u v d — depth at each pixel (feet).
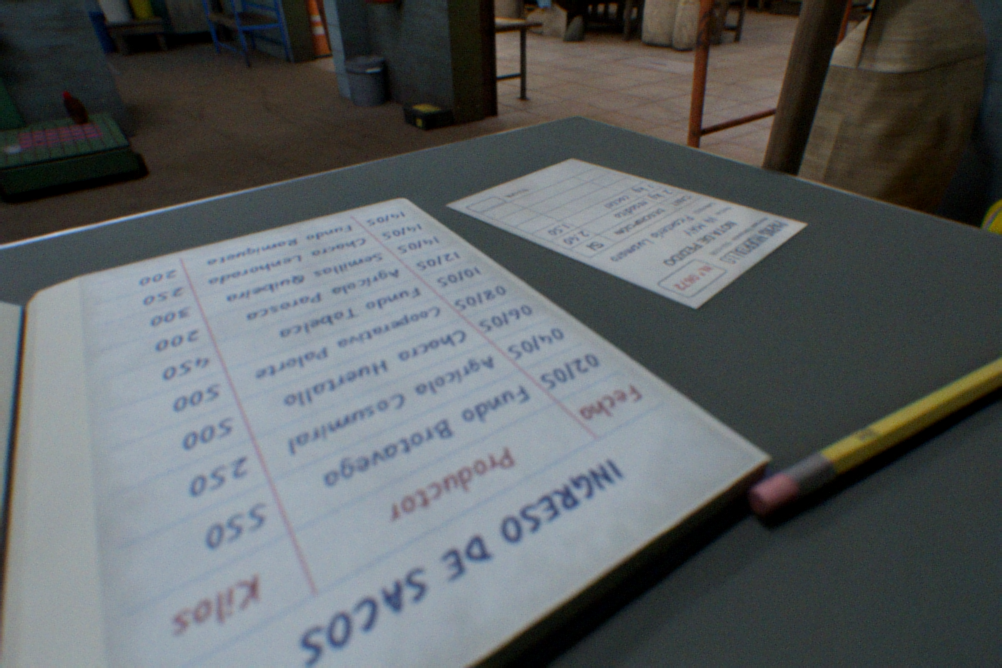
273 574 0.373
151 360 0.568
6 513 0.451
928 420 0.503
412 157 1.206
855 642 0.366
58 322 0.637
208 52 18.567
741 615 0.382
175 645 0.336
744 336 0.647
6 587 0.389
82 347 0.591
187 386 0.534
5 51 8.847
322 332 0.604
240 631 0.342
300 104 12.234
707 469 0.440
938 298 0.707
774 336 0.646
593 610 0.380
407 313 0.632
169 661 0.329
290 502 0.421
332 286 0.684
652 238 0.857
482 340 0.586
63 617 0.356
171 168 8.835
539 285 0.750
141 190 8.055
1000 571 0.405
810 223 0.896
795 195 0.994
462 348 0.576
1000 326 0.655
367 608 0.353
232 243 0.789
